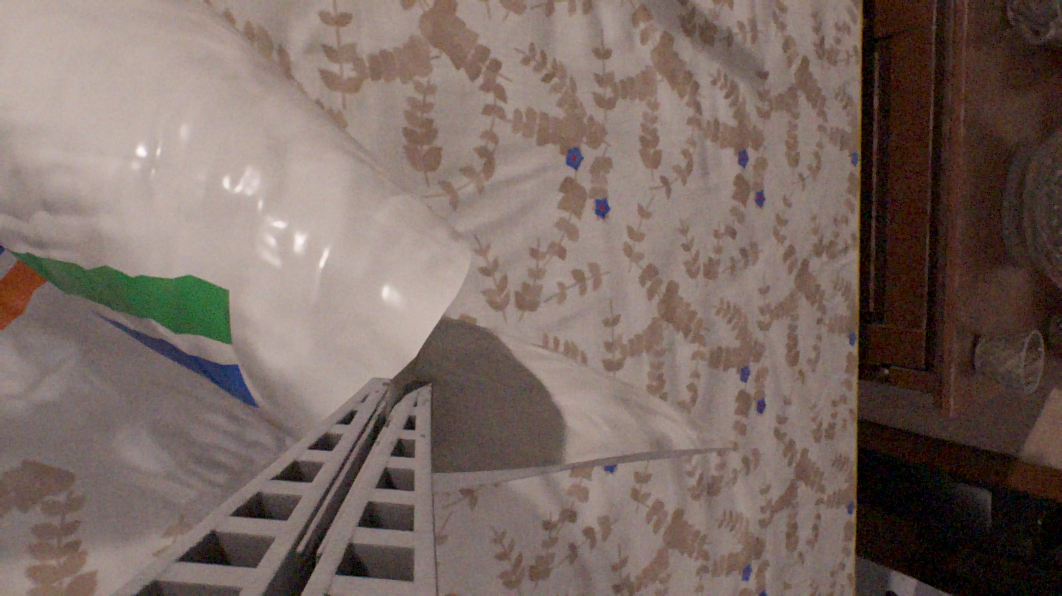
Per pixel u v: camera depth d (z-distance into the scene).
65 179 0.155
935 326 0.864
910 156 0.851
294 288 0.134
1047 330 1.031
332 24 0.400
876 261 0.907
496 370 0.229
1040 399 1.151
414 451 0.099
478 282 0.477
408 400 0.112
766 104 0.675
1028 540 2.887
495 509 0.500
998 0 0.823
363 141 0.417
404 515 0.083
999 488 1.821
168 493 0.351
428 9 0.438
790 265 0.722
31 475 0.325
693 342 0.630
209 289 0.140
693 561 0.653
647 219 0.580
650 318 0.591
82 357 0.303
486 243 0.479
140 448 0.333
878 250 0.903
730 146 0.644
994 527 1.846
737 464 0.687
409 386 0.118
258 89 0.174
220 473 0.360
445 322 0.303
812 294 0.753
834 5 0.741
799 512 0.768
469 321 0.474
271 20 0.379
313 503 0.081
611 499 0.576
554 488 0.535
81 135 0.154
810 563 0.792
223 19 0.218
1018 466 1.176
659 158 0.584
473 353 0.250
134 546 0.355
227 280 0.138
